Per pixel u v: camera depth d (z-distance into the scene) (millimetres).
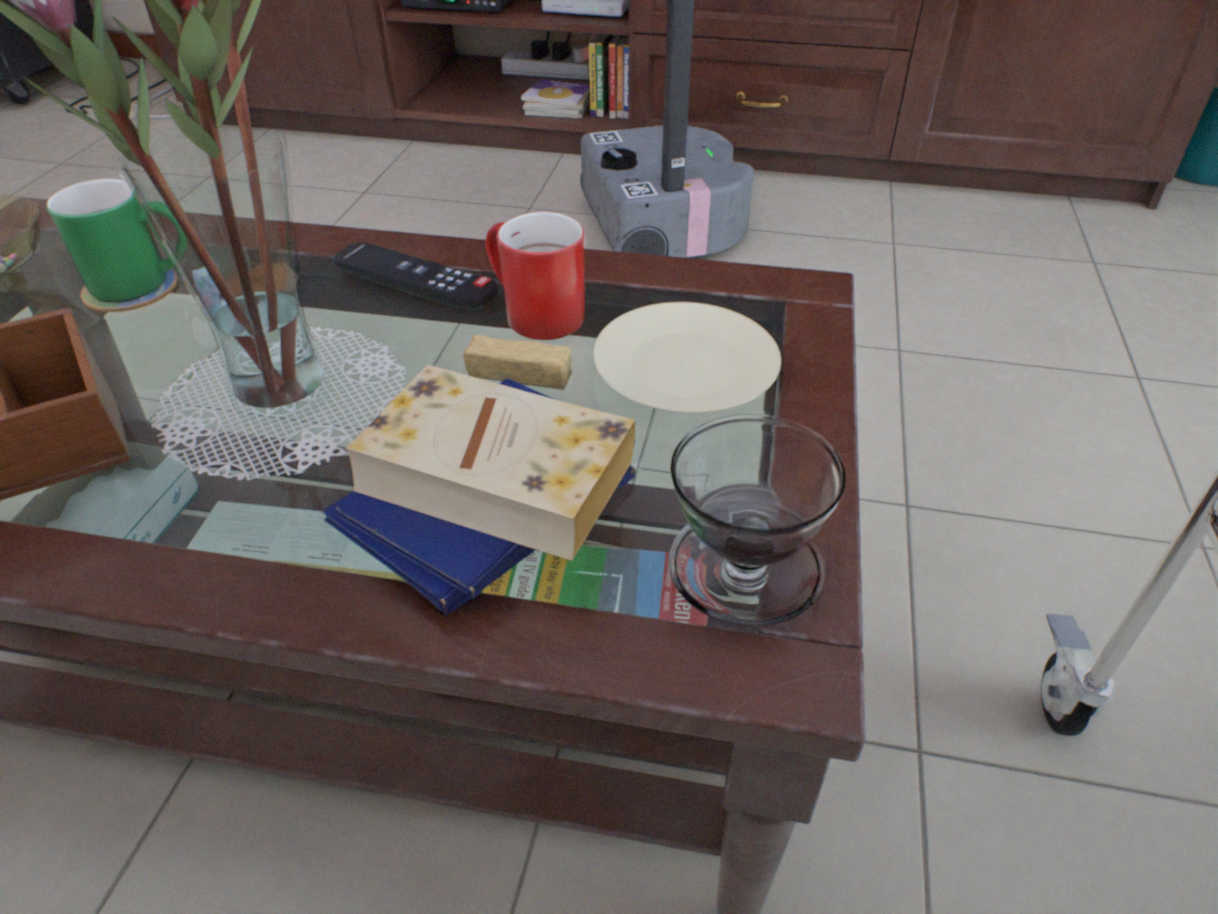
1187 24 1707
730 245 1790
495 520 598
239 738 859
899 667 1071
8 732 1009
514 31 2457
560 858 901
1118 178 1918
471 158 2178
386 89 2130
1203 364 1532
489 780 826
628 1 2020
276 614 596
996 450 1366
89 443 686
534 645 577
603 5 1977
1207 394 1469
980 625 1118
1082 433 1396
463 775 830
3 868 895
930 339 1591
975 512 1267
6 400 659
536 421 636
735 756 588
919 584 1168
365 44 2066
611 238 1764
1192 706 1030
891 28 1815
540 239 843
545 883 882
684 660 568
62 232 831
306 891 877
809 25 1843
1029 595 1154
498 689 563
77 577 621
